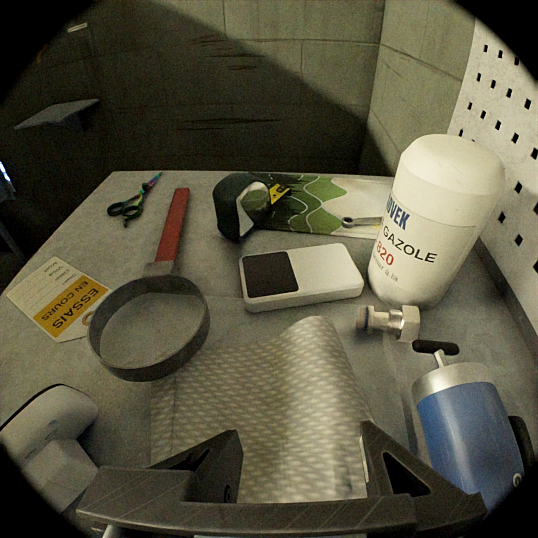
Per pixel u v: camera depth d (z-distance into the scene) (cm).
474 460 13.7
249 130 105.6
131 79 94.2
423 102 52.6
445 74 43.2
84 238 36.3
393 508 5.6
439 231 20.3
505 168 27.6
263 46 85.3
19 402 20.7
